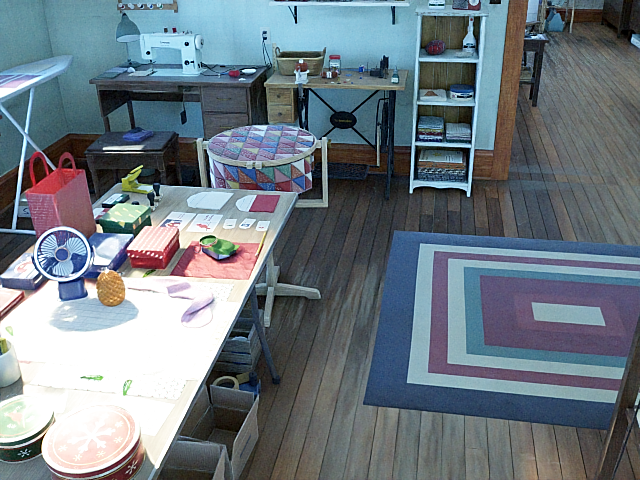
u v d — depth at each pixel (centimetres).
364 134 445.0
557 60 756.6
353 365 269.7
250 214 231.0
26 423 130.7
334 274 336.4
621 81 668.0
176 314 176.0
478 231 373.8
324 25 414.4
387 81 387.9
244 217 229.0
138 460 126.6
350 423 239.8
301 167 268.0
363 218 392.3
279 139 281.4
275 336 288.8
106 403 134.2
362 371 266.1
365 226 382.8
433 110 422.4
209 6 421.9
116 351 161.9
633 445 225.5
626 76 686.5
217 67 427.2
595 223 379.5
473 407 244.8
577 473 215.4
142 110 467.0
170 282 188.9
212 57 438.3
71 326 171.9
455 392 252.6
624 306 301.6
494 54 403.5
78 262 192.0
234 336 287.2
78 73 462.1
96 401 145.8
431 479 215.4
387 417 242.1
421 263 341.9
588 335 282.6
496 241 361.5
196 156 474.8
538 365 265.6
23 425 130.2
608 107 586.0
